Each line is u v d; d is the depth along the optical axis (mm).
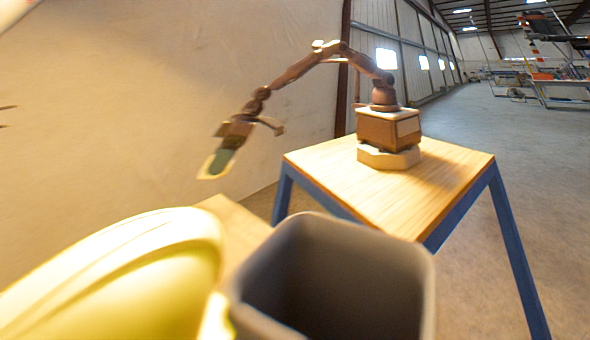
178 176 1309
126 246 202
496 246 1128
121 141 1164
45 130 986
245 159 1654
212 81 1636
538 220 1319
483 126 3485
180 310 187
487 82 14872
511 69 11773
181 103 1435
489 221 1313
